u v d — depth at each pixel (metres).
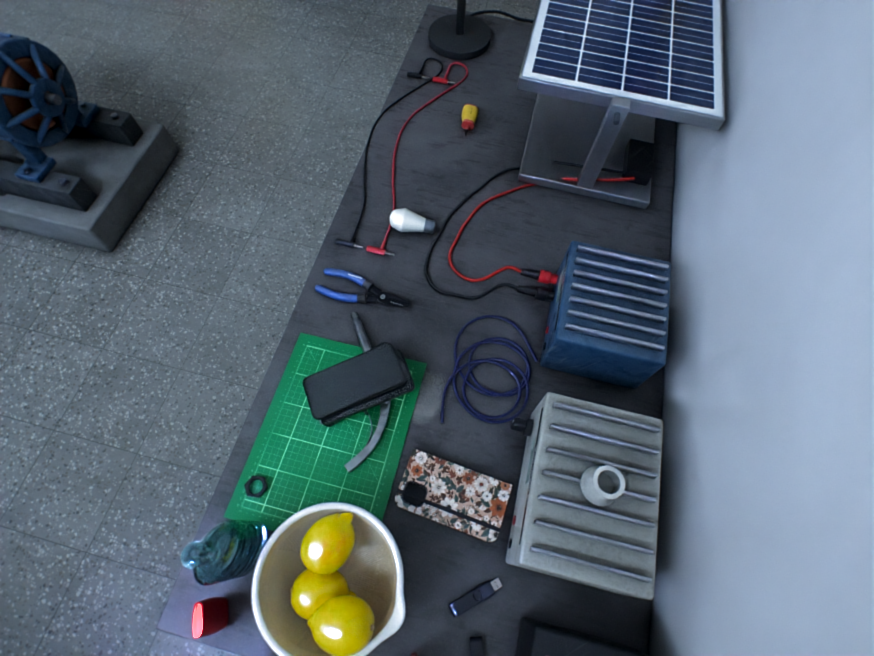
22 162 1.850
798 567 0.412
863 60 0.483
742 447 0.536
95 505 1.466
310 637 0.588
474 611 0.640
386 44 2.445
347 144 2.139
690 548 0.592
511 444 0.738
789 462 0.455
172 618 0.626
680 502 0.645
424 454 0.712
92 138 1.913
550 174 0.945
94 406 1.598
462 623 0.634
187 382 1.644
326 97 2.265
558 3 0.881
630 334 0.692
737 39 0.826
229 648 0.614
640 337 0.690
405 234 0.902
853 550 0.362
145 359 1.675
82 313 1.744
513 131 1.026
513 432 0.746
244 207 1.972
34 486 1.484
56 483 1.490
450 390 0.773
